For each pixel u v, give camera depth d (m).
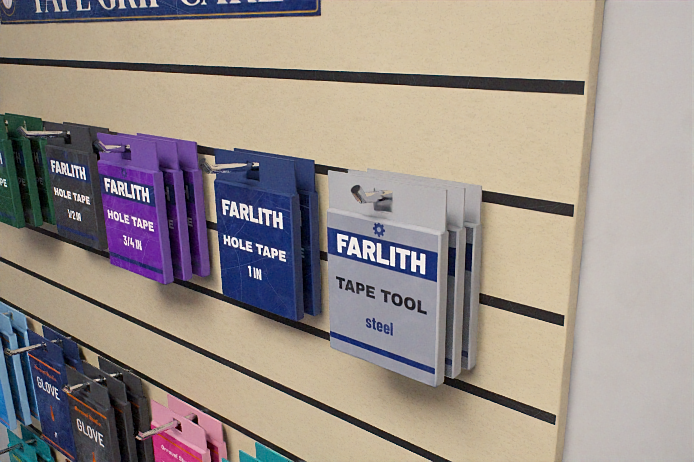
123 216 0.707
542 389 0.509
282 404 0.726
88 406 0.885
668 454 0.479
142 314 0.873
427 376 0.487
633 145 0.442
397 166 0.545
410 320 0.484
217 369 0.791
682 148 0.423
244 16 0.615
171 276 0.691
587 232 0.477
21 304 1.128
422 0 0.493
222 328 0.763
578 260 0.477
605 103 0.447
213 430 0.798
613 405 0.497
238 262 0.638
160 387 0.889
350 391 0.650
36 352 1.021
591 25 0.420
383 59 0.528
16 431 1.364
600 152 0.457
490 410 0.546
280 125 0.621
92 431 0.896
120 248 0.728
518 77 0.460
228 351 0.767
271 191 0.585
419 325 0.480
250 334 0.732
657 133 0.430
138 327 0.889
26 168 0.885
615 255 0.468
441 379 0.487
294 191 0.572
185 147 0.696
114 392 0.890
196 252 0.720
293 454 0.735
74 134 0.790
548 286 0.484
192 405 0.848
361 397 0.642
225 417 0.805
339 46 0.554
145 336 0.882
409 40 0.509
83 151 0.786
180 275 0.708
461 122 0.497
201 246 0.715
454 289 0.482
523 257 0.491
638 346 0.474
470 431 0.565
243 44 0.626
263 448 0.740
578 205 0.457
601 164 0.459
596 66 0.437
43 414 1.061
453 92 0.495
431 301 0.468
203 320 0.784
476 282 0.503
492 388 0.539
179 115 0.717
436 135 0.514
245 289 0.641
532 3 0.441
